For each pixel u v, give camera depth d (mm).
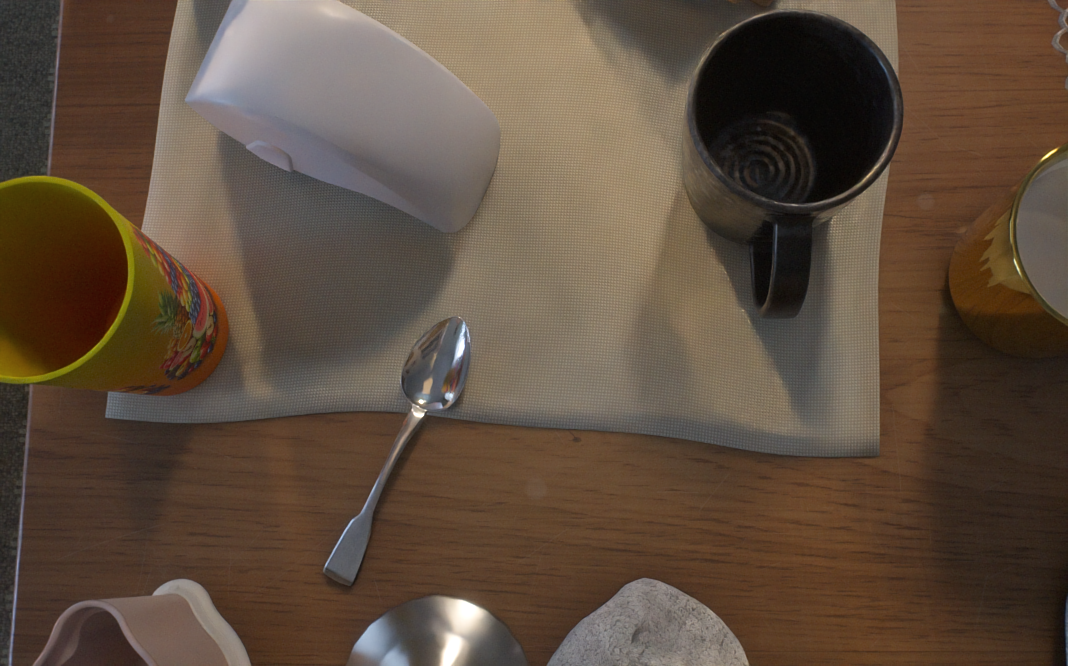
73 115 516
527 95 510
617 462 478
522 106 509
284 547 477
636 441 480
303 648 469
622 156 503
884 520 470
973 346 482
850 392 480
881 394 480
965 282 454
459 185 464
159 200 506
